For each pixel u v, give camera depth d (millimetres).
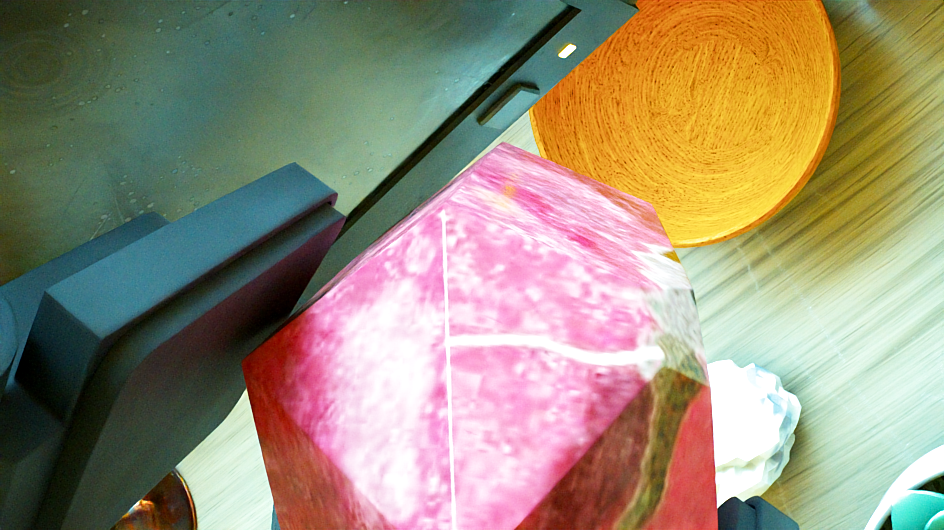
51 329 54
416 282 74
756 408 322
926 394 315
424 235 76
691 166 357
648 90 368
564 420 68
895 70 319
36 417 55
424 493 65
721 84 353
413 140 180
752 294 357
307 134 158
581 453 67
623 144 366
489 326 71
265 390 78
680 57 363
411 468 66
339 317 77
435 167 192
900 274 321
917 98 315
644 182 358
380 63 150
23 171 125
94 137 128
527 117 415
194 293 65
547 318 72
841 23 331
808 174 291
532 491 65
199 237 68
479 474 65
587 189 119
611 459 69
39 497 60
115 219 150
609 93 368
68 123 122
